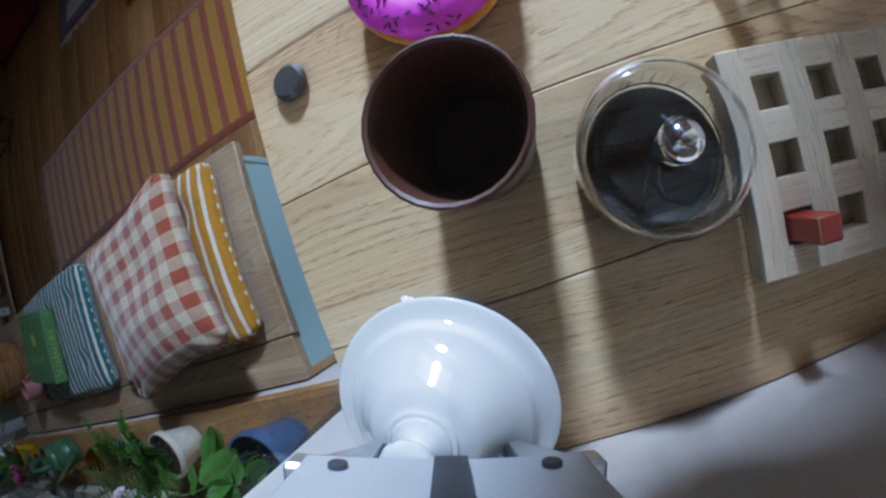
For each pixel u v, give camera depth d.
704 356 0.224
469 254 0.251
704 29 0.206
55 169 1.583
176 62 1.304
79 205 1.534
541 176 0.237
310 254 0.276
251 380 0.773
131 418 0.932
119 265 0.641
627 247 0.229
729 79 0.187
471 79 0.203
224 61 1.247
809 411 0.172
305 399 0.672
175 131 1.326
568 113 0.230
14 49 1.714
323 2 0.258
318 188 0.274
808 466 0.138
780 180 0.186
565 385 0.245
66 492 0.962
